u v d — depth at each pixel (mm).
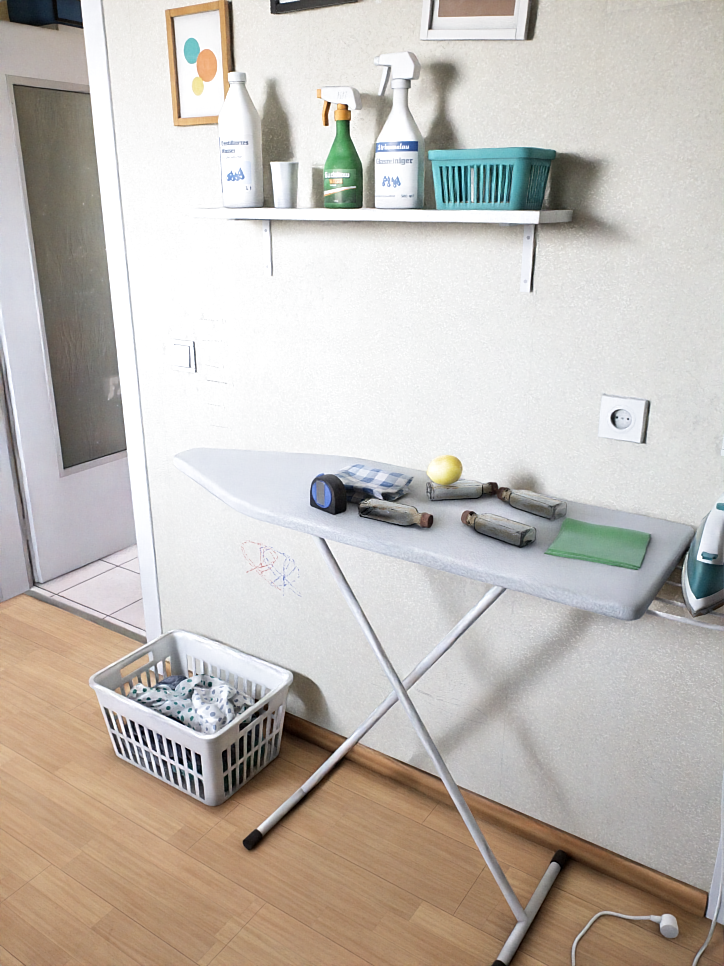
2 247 2758
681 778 1650
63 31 2936
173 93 1858
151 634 2531
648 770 1688
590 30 1351
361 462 1802
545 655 1749
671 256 1380
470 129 1513
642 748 1681
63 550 3211
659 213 1371
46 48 2751
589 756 1760
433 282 1646
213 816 1979
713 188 1315
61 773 2127
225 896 1752
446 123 1536
